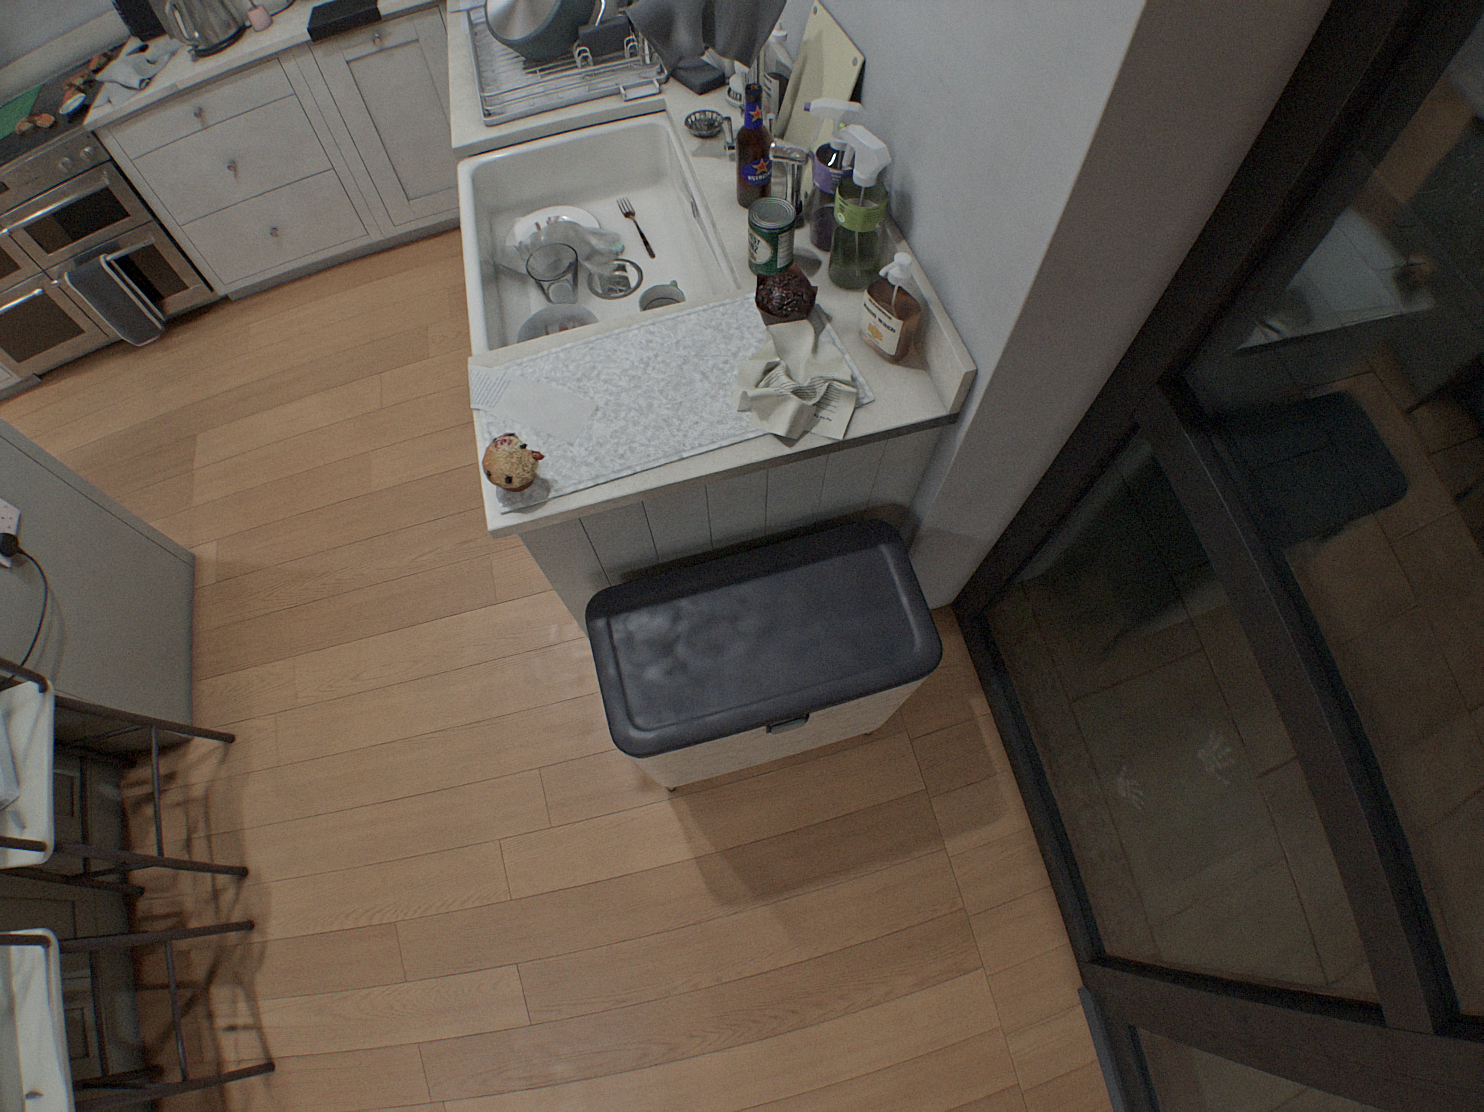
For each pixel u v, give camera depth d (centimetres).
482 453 101.2
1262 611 76.7
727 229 117.9
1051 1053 139.1
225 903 156.8
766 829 164.7
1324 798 69.5
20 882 122.8
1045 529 130.3
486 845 164.2
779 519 123.1
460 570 194.1
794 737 131.0
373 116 196.9
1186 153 59.7
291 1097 136.9
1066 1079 136.1
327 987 149.0
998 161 72.3
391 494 204.7
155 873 159.2
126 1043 134.5
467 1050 143.8
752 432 100.6
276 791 169.4
